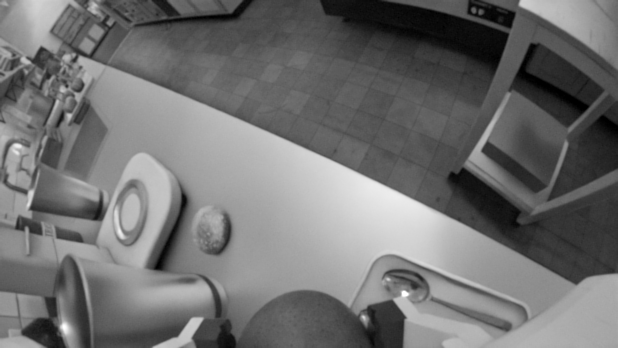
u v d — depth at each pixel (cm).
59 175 32.1
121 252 31.2
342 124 128.6
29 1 266.8
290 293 7.8
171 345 6.0
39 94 80.8
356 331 6.8
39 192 27.1
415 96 117.3
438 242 19.9
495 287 16.4
